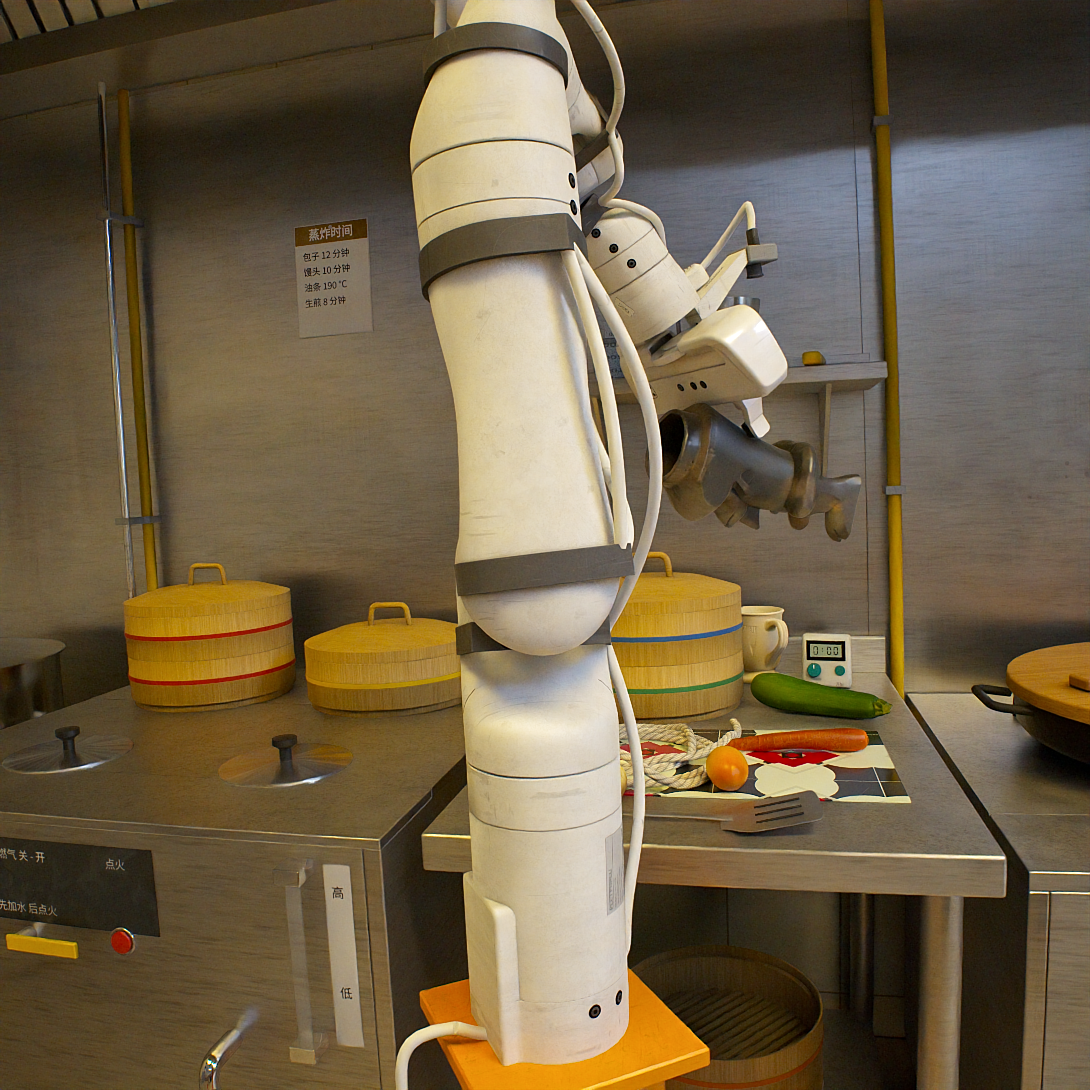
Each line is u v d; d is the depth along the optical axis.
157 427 1.792
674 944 1.633
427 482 1.668
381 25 1.558
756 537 1.539
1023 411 1.424
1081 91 1.363
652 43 1.510
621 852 0.523
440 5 0.530
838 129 1.453
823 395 1.389
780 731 1.173
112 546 1.840
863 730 1.164
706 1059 0.506
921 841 0.808
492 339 0.460
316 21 1.529
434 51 0.460
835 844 0.814
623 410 1.574
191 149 1.727
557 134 0.467
